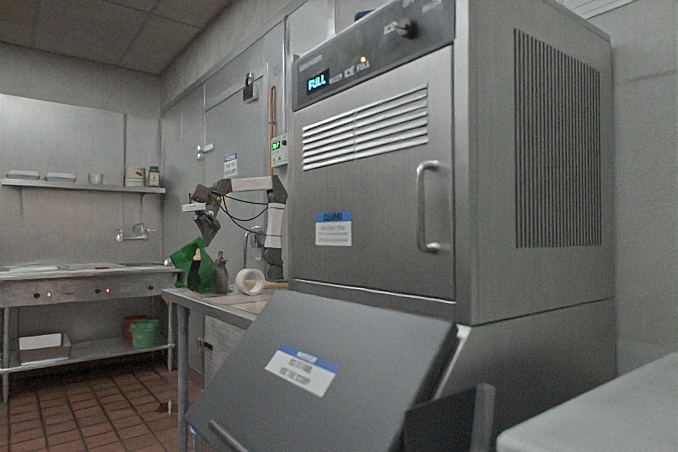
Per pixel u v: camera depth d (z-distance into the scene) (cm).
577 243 90.4
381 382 67.2
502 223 74.2
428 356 65.1
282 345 90.8
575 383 89.1
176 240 368.4
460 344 67.6
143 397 300.0
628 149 101.4
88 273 306.5
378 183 85.4
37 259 351.1
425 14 76.3
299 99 108.9
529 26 80.4
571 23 90.3
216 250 298.6
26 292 296.5
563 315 86.5
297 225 109.0
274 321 99.7
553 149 85.1
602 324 97.1
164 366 371.6
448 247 71.8
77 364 365.9
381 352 71.7
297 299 100.1
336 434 65.6
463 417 66.4
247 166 261.1
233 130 277.5
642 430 51.6
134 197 395.3
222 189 177.9
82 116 371.6
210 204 176.6
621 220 102.5
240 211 268.5
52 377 344.1
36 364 301.6
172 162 378.6
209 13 296.3
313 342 85.0
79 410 278.2
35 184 326.3
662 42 96.4
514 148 76.8
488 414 71.0
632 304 100.6
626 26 102.0
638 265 99.7
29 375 346.1
